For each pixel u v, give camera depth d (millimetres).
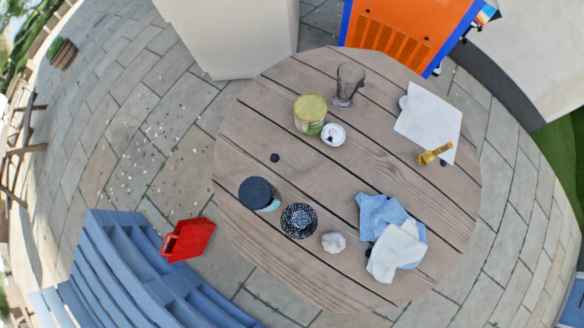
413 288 459
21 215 1062
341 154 538
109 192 1103
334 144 525
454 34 626
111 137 1195
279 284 983
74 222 1055
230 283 985
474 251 971
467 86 1216
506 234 975
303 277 477
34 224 1039
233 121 565
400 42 873
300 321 935
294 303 959
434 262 471
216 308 822
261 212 512
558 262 839
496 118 1159
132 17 1595
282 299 965
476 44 981
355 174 529
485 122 1150
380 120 557
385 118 558
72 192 1112
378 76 589
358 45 1058
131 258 721
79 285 564
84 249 609
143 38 1434
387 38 896
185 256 852
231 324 790
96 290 567
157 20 1492
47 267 935
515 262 920
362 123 555
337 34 1309
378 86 581
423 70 954
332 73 592
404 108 543
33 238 998
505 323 805
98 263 597
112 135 1198
